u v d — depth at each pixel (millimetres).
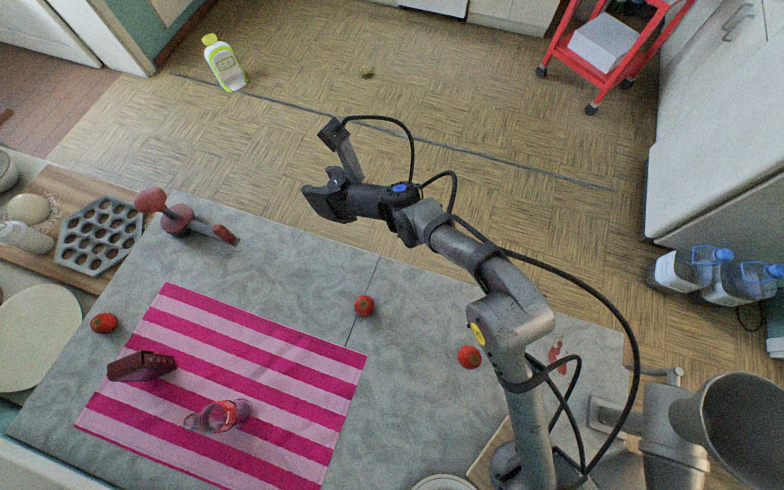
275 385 675
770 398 403
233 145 1972
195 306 739
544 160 1911
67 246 884
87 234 897
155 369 632
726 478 1316
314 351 700
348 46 2293
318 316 729
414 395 666
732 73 1373
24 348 787
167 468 622
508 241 1718
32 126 2042
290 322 724
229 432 643
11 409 755
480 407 657
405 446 632
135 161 1934
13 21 2084
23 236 820
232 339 711
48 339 794
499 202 1807
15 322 810
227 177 1885
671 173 1560
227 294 750
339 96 2116
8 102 2120
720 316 1560
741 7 1465
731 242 1455
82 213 923
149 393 671
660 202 1574
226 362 693
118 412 658
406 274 764
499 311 332
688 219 1435
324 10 2444
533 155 1926
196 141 1986
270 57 2258
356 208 620
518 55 2245
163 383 678
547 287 1622
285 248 792
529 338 334
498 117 2038
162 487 610
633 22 2363
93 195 961
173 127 2029
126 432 645
